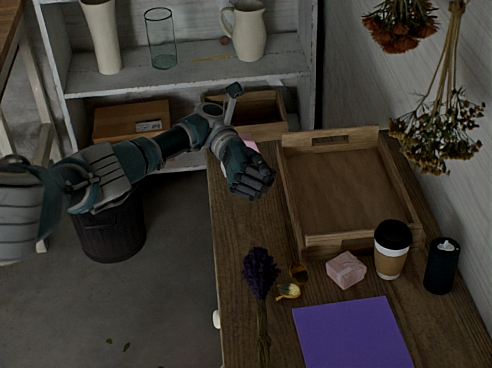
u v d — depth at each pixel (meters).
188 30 2.557
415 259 1.243
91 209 1.016
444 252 1.124
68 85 2.374
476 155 1.091
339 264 1.202
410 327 1.127
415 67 1.362
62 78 2.337
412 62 1.378
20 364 2.099
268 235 1.315
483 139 1.056
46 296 2.307
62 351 2.127
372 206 1.350
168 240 2.480
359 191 1.387
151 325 2.184
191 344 2.117
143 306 2.247
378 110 1.691
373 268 1.232
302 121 2.675
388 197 1.368
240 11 2.294
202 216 2.569
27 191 0.721
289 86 2.758
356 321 1.131
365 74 1.792
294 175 1.440
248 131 2.533
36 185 0.751
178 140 1.229
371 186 1.397
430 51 1.262
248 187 1.197
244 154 1.199
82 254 2.452
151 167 1.169
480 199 1.092
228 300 1.196
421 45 1.311
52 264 2.423
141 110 2.636
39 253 2.470
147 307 2.243
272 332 1.136
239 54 2.412
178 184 2.725
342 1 1.988
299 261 1.257
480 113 0.952
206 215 2.572
